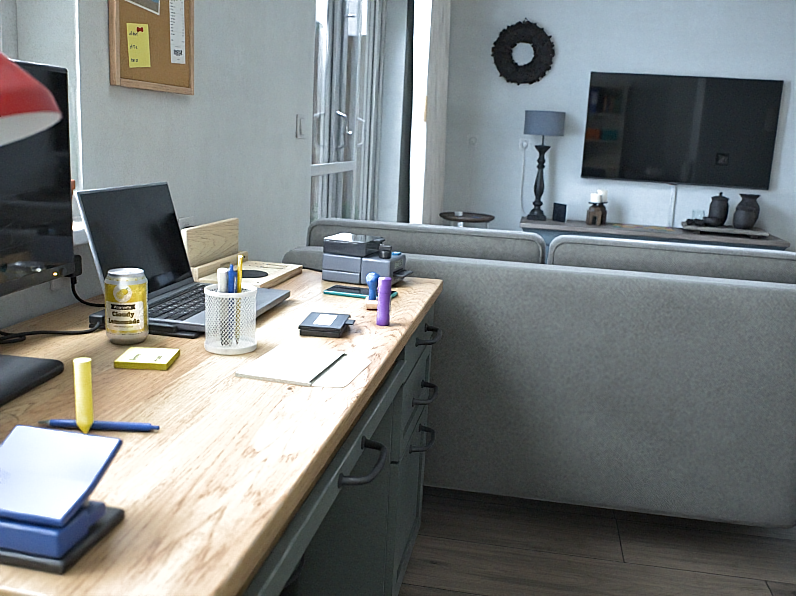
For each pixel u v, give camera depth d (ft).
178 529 2.158
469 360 6.509
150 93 5.568
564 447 6.502
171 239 5.009
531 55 17.030
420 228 6.909
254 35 7.430
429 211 15.842
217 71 6.672
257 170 7.843
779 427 6.135
